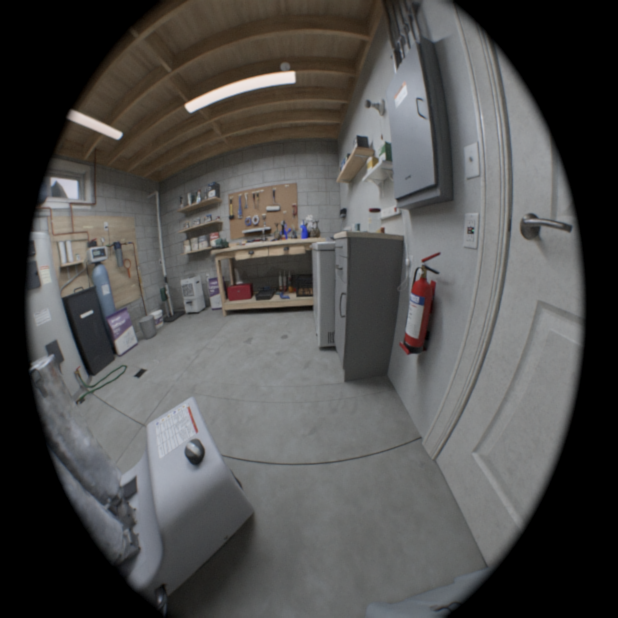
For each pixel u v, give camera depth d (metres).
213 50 0.564
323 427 0.836
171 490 0.239
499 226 0.253
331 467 0.627
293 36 0.678
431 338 0.659
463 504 0.276
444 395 0.515
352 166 1.371
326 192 2.421
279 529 0.396
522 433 0.153
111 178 1.095
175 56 0.507
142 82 0.515
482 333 0.351
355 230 0.923
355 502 0.470
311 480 0.579
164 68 0.526
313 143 2.179
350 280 0.948
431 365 0.647
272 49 0.781
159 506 0.193
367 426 0.801
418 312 0.634
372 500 0.462
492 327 0.314
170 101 0.897
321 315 1.435
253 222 2.460
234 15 0.416
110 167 1.025
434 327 0.637
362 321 1.021
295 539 0.366
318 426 0.844
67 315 0.610
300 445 0.744
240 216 2.477
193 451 0.332
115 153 0.935
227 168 2.245
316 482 0.569
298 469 0.628
